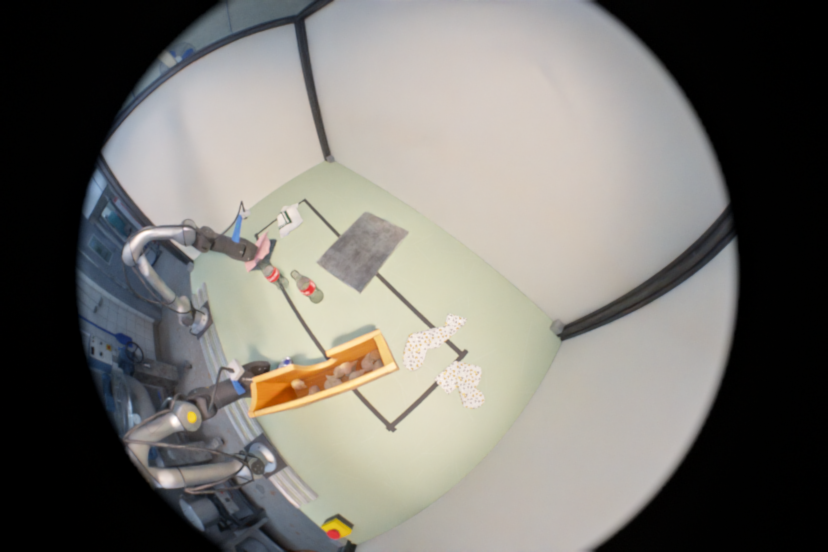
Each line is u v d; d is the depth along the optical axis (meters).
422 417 0.460
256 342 0.537
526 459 0.264
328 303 0.618
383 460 0.393
